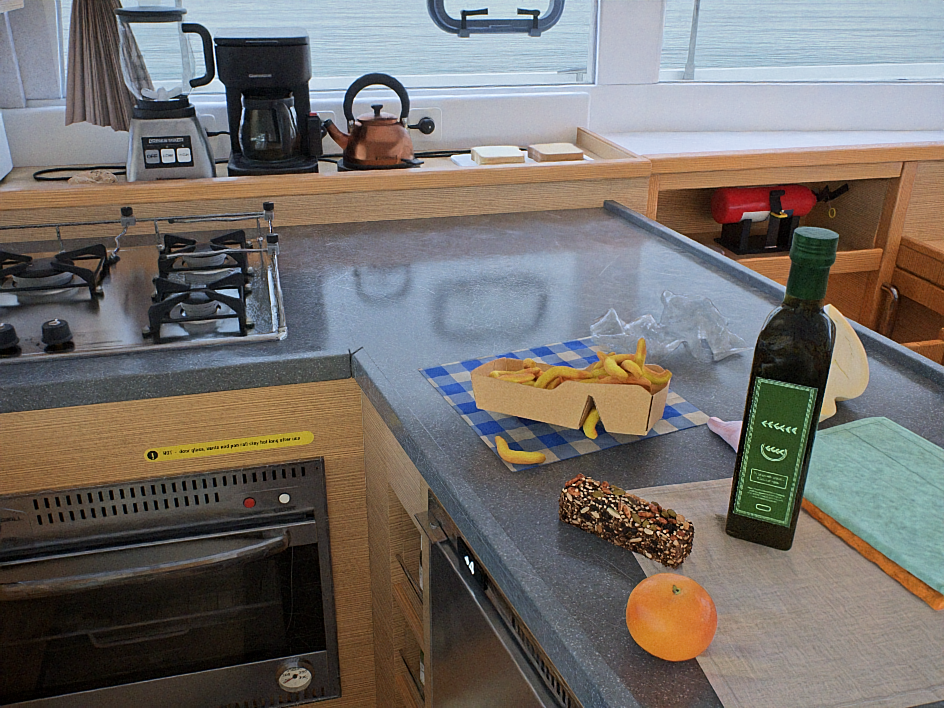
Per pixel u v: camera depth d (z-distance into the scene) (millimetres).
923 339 1990
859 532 741
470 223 1632
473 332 1162
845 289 2145
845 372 967
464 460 868
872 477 821
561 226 1619
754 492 723
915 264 1956
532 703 698
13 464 1027
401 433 917
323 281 1337
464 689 862
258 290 1279
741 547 742
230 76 1560
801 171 1853
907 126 2199
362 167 1714
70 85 1718
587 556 731
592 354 1099
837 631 651
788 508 715
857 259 1987
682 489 822
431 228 1600
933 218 1998
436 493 839
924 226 2001
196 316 1186
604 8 2008
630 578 706
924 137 2115
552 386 918
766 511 725
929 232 2012
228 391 1055
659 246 1513
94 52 1700
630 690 598
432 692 977
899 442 883
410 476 955
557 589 693
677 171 1771
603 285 1332
